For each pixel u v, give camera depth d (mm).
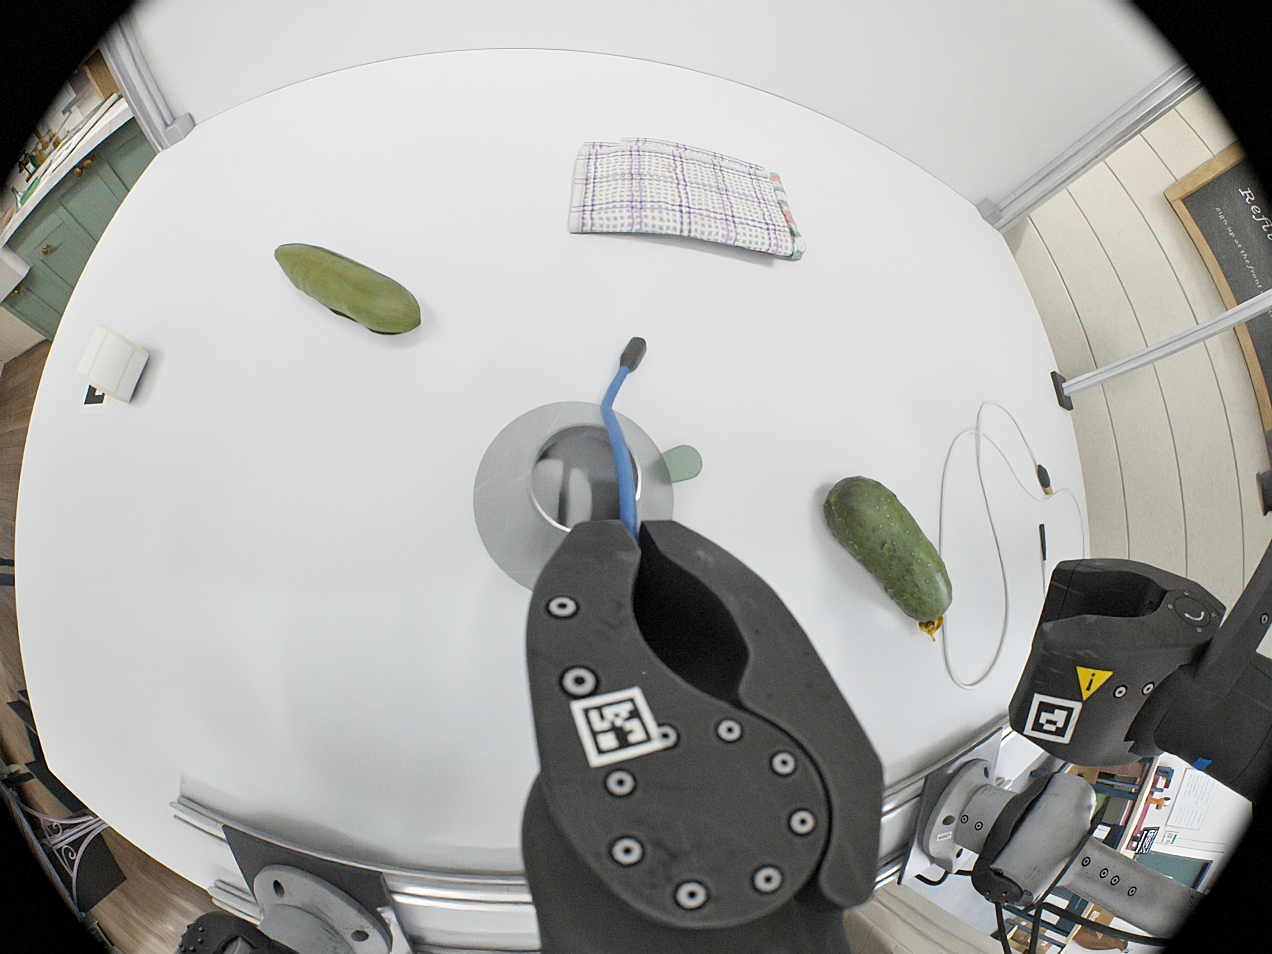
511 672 210
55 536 106
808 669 80
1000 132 304
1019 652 308
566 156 279
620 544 122
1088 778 965
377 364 220
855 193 363
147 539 155
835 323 304
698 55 334
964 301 377
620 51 330
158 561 157
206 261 192
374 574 201
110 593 133
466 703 201
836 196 350
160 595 153
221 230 198
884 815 221
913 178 428
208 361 188
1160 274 224
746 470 260
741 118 348
